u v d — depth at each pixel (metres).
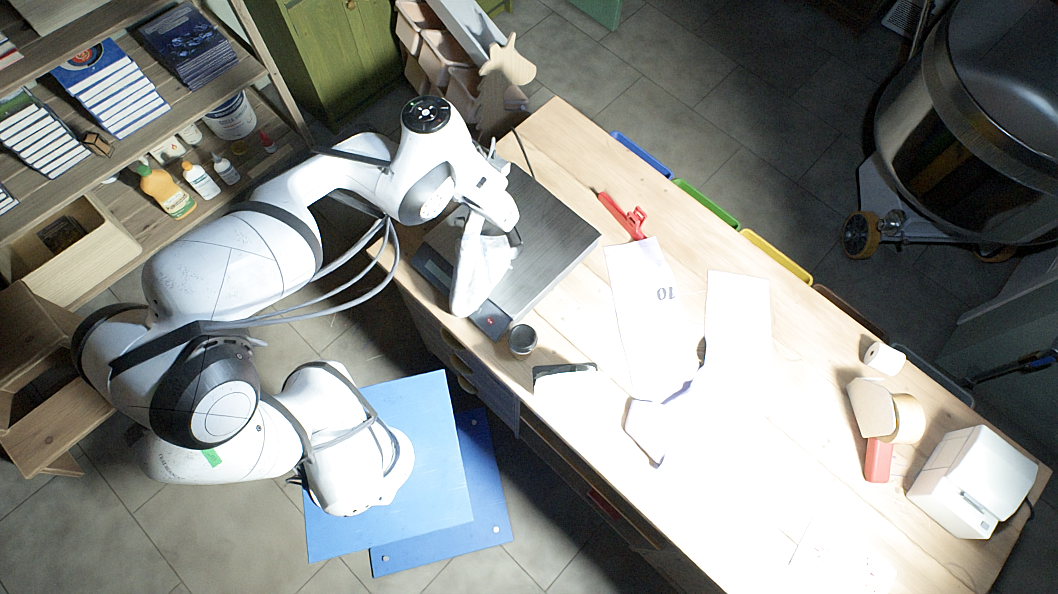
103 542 1.863
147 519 1.895
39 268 1.859
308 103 2.465
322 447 0.784
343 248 2.308
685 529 1.149
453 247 1.296
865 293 2.319
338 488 0.813
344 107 2.420
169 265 0.548
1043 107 2.156
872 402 1.173
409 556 1.870
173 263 0.550
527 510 1.950
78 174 1.795
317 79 2.211
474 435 2.028
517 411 1.583
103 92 1.718
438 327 1.559
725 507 1.168
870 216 2.230
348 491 0.814
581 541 1.919
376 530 1.145
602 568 1.890
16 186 1.770
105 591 1.810
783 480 1.193
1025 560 1.949
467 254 1.133
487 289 1.240
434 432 1.224
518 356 1.226
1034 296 1.911
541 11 2.860
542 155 1.489
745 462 1.204
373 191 0.794
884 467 1.171
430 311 1.312
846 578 1.122
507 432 2.049
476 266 1.238
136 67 1.740
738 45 2.821
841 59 2.811
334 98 2.343
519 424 1.755
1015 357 1.934
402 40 2.237
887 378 1.289
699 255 1.392
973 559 1.148
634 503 1.165
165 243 2.162
